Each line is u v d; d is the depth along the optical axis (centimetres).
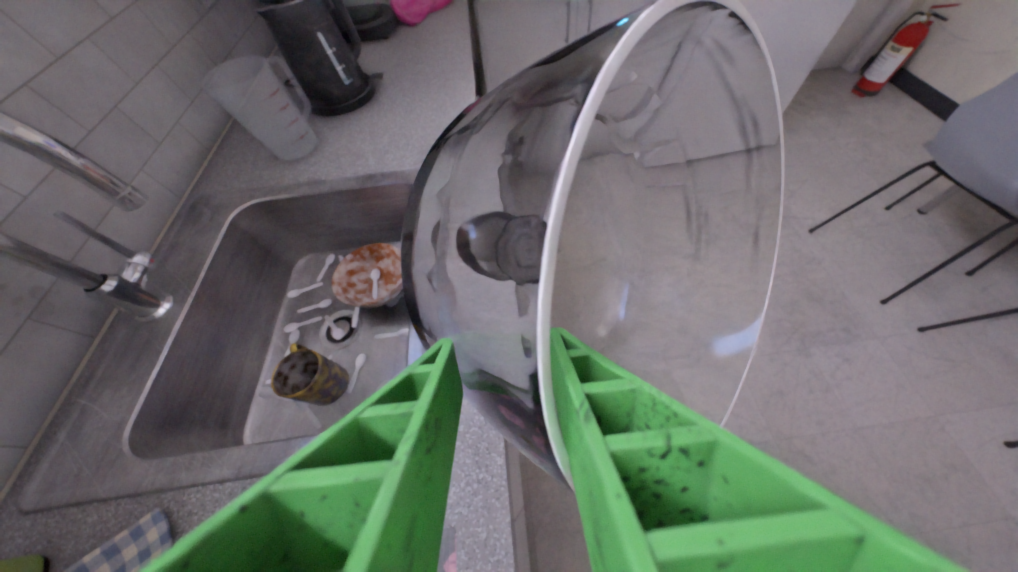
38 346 43.4
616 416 6.4
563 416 7.6
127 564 34.4
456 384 8.8
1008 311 111.4
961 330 132.2
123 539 35.1
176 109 66.7
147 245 57.9
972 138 105.2
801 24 136.0
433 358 8.3
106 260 51.8
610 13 135.3
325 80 73.2
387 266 72.8
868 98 216.9
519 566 67.0
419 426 5.5
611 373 6.9
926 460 109.8
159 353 47.6
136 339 49.0
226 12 83.3
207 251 57.6
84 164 30.2
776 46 142.4
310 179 66.8
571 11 132.9
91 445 41.3
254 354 62.0
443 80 84.8
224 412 54.6
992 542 98.1
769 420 118.9
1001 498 103.4
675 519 5.3
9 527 37.3
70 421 43.0
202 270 55.4
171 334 49.2
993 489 104.7
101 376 46.2
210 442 51.0
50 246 45.8
